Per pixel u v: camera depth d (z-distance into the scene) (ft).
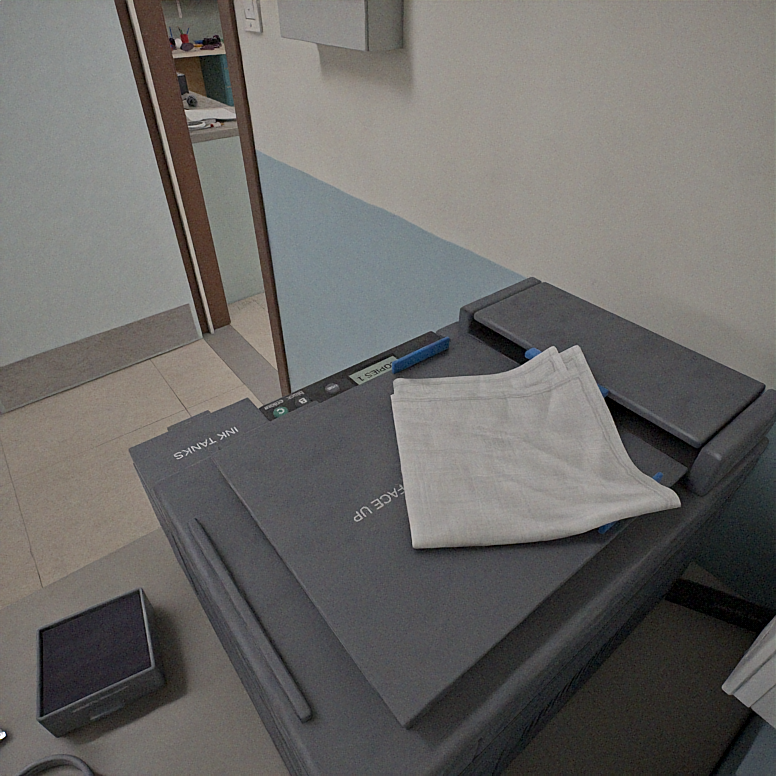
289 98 3.419
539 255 2.309
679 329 1.932
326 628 1.040
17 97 5.160
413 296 3.182
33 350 6.402
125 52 5.546
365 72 2.742
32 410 6.620
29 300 6.106
